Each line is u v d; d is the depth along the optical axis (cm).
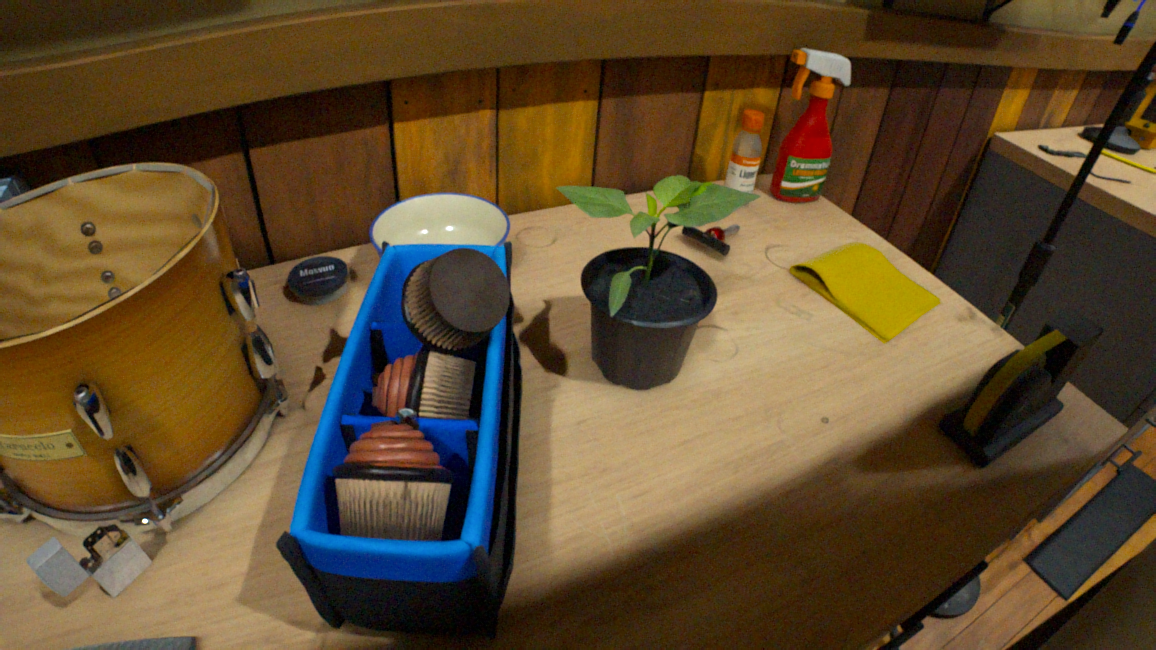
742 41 72.5
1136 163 114.9
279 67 52.1
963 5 91.2
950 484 47.8
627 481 47.6
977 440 49.2
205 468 42.4
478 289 37.3
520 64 62.9
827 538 43.8
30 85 42.2
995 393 44.9
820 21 75.3
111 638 33.5
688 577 41.2
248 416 46.2
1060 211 77.5
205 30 49.0
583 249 73.2
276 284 65.0
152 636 34.1
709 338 61.6
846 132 98.1
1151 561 42.8
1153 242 92.5
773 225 80.9
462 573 29.5
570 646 37.0
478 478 31.3
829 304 67.5
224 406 42.8
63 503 37.1
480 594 31.7
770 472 48.7
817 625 38.2
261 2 51.4
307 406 51.6
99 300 51.5
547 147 76.2
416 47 56.9
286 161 62.4
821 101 77.7
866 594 40.0
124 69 45.3
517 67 67.7
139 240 50.6
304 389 53.1
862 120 98.0
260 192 63.1
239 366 44.3
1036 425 51.6
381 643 36.2
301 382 53.8
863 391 56.6
